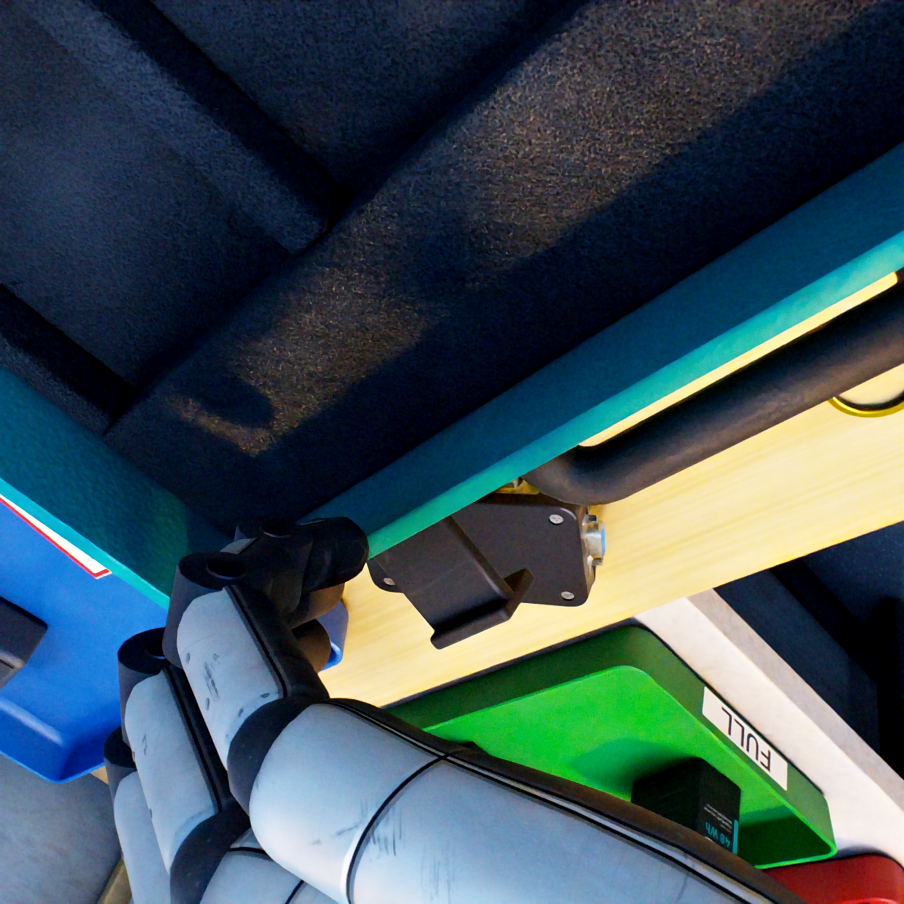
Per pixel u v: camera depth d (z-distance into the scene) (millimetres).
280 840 157
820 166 224
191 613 201
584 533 392
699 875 140
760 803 632
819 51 208
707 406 285
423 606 346
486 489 269
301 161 270
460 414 300
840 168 223
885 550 1631
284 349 298
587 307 263
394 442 314
